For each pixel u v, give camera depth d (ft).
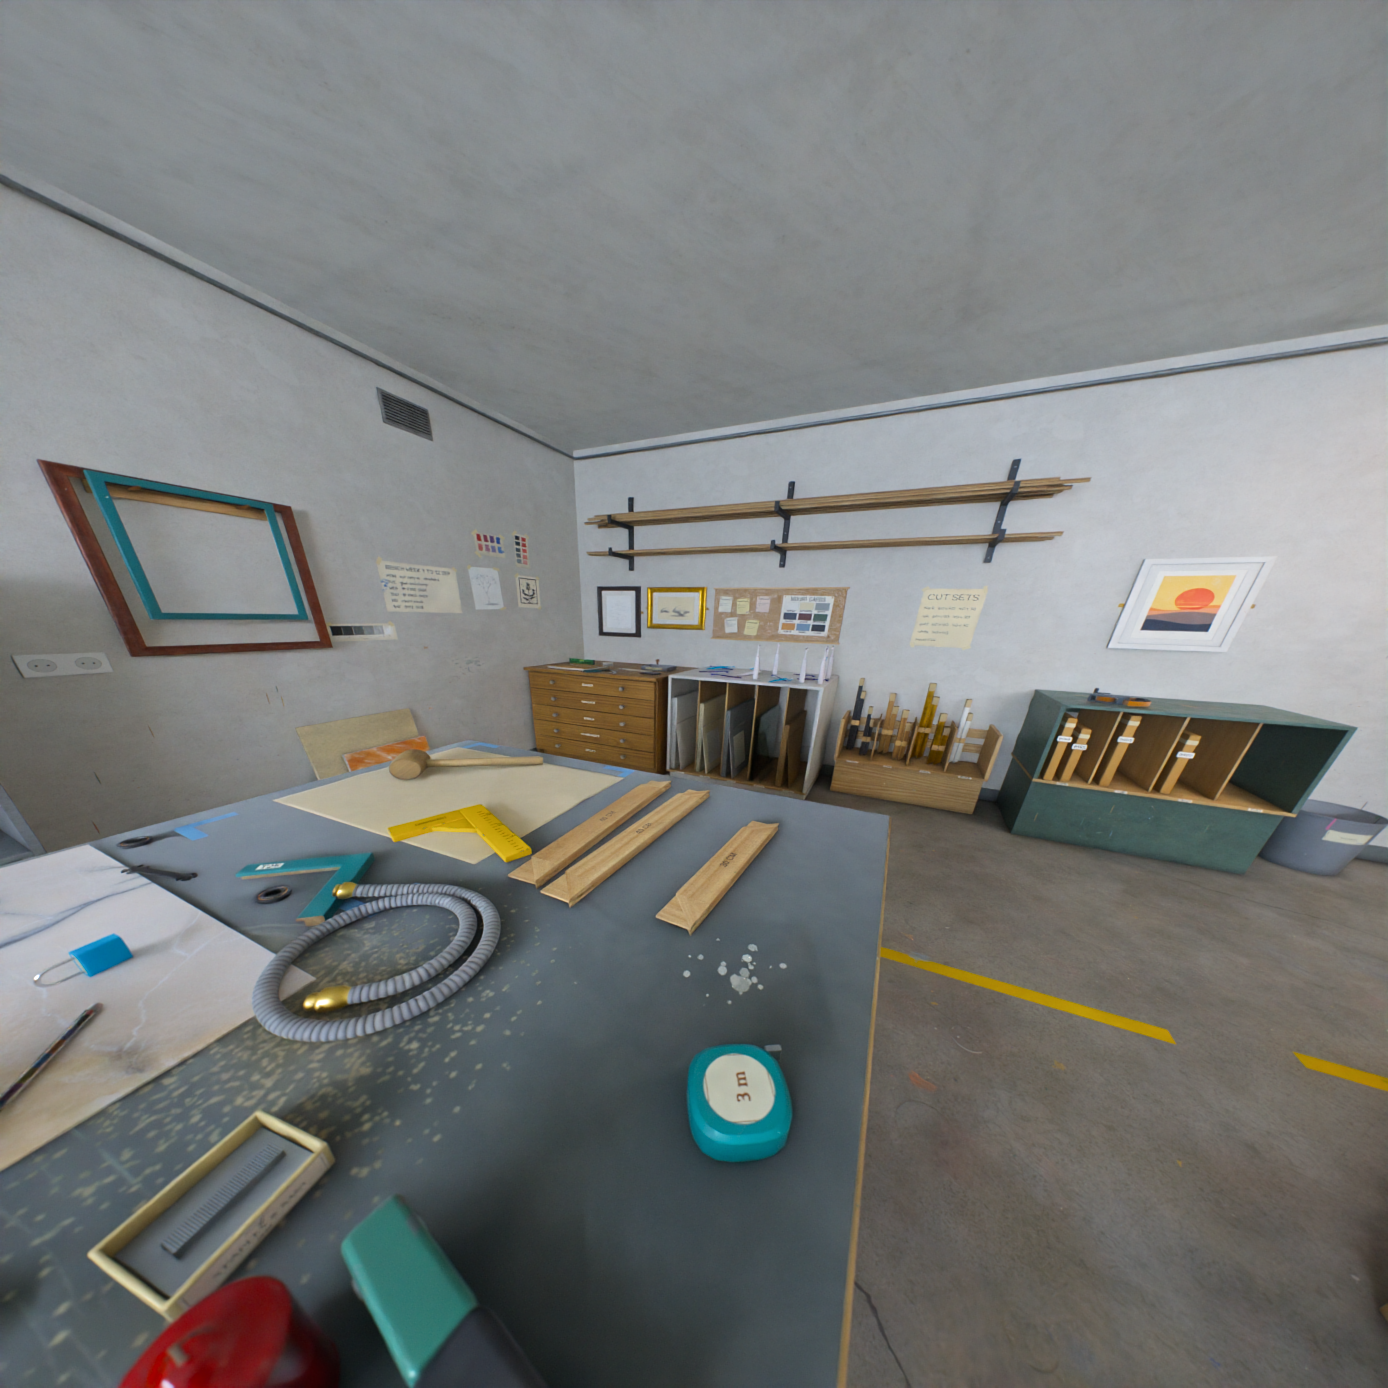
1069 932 5.088
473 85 3.042
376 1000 1.303
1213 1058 3.637
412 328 5.682
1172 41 2.730
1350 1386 2.072
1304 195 3.678
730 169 3.572
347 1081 1.078
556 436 9.047
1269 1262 2.472
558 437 9.096
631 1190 0.886
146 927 1.563
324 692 6.505
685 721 9.441
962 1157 2.925
